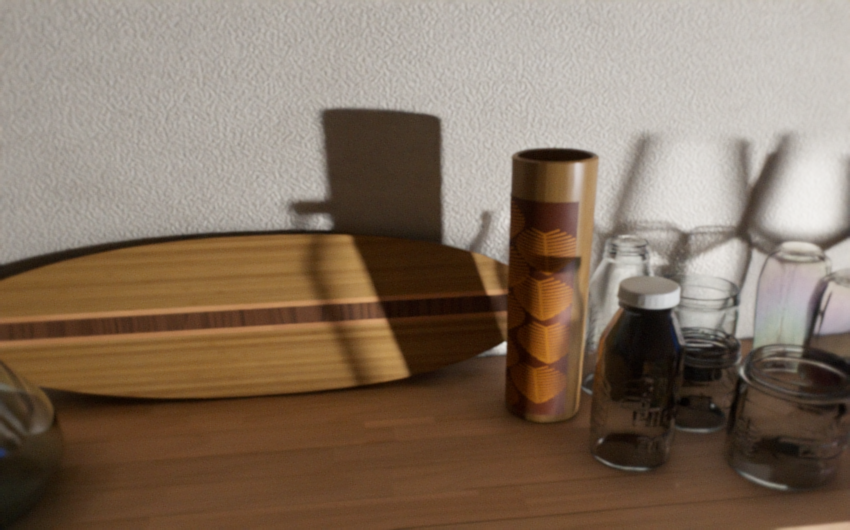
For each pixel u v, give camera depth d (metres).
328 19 0.652
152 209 0.710
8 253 0.712
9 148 0.668
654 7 0.681
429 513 0.575
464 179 0.734
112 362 0.726
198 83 0.663
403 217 0.745
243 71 0.663
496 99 0.702
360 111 0.692
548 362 0.664
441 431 0.686
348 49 0.665
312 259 0.729
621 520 0.564
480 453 0.651
